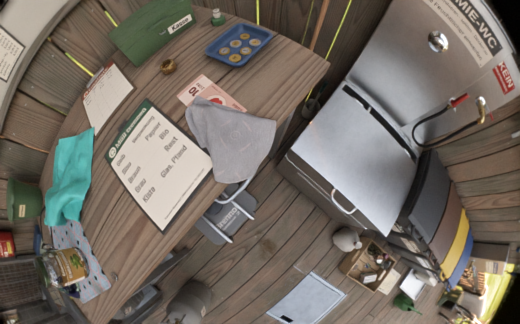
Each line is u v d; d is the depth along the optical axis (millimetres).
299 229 1052
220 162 249
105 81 320
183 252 981
